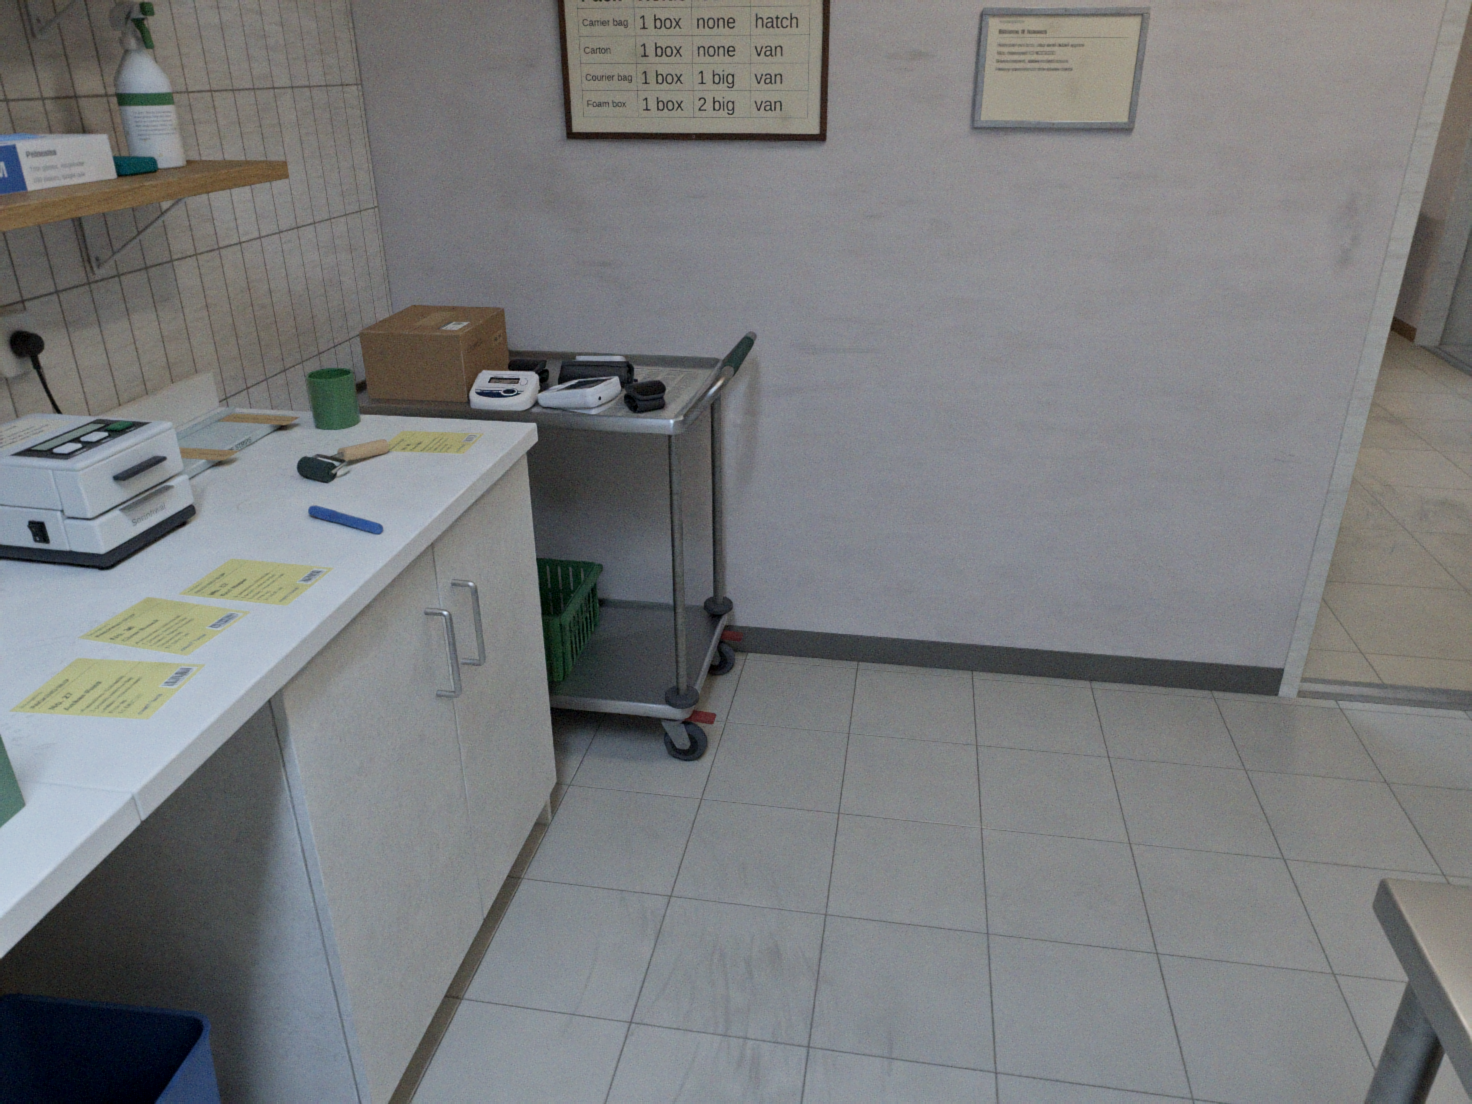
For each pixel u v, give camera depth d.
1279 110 2.144
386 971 1.486
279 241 2.156
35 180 1.337
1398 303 6.231
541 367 2.329
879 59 2.227
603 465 2.724
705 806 2.286
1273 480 2.456
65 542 1.324
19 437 1.364
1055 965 1.881
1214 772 2.389
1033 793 2.323
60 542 1.325
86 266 1.659
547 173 2.440
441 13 2.333
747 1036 1.746
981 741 2.501
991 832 2.206
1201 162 2.207
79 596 1.275
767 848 2.163
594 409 2.139
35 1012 1.326
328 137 2.306
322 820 1.290
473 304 2.601
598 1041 1.737
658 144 2.373
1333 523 2.466
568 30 2.297
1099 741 2.499
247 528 1.460
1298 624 2.583
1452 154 5.697
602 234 2.477
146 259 1.788
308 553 1.385
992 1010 1.794
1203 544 2.547
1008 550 2.637
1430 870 2.096
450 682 1.643
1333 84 2.109
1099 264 2.324
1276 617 2.593
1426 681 2.734
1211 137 2.185
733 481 2.682
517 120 2.402
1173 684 2.706
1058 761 2.428
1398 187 2.165
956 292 2.399
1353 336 2.298
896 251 2.384
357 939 1.396
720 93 2.299
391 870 1.481
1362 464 4.201
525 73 2.356
